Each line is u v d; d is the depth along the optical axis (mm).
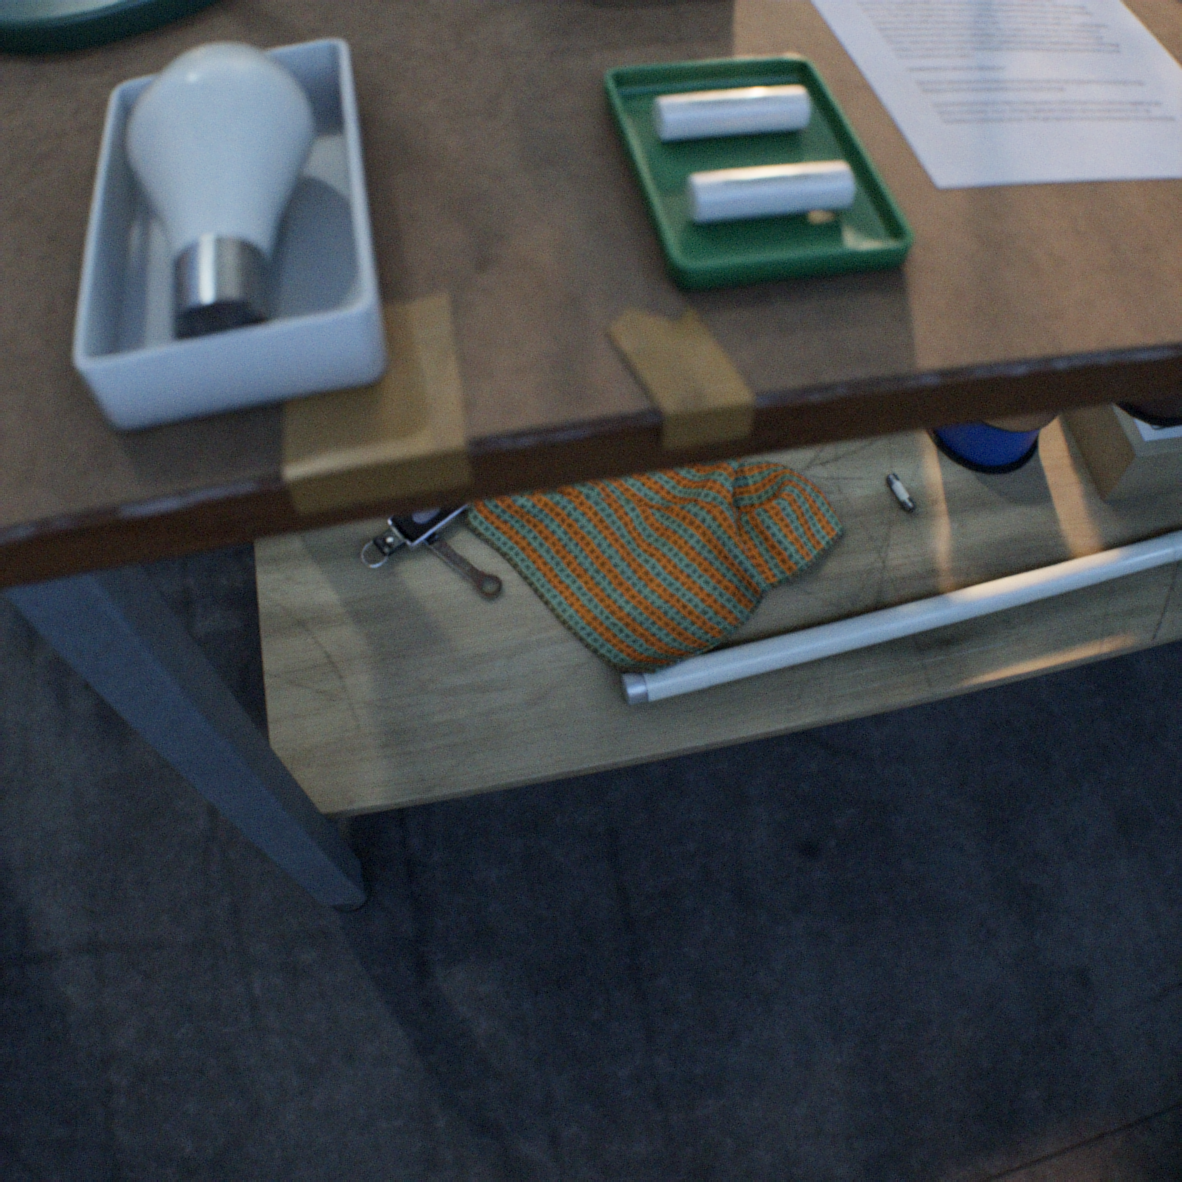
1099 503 949
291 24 375
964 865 968
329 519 295
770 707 853
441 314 300
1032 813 991
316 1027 895
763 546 905
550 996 913
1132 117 358
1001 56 372
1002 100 357
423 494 294
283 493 280
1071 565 888
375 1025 898
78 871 955
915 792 1003
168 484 273
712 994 914
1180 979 905
